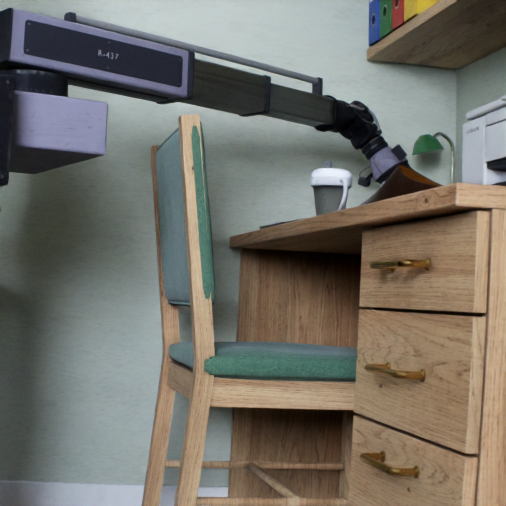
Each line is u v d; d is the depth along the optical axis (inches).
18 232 95.00
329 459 96.29
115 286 95.91
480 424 45.45
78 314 95.44
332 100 83.00
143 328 96.11
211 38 97.61
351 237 71.97
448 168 100.08
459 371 46.50
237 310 97.19
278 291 96.13
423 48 92.38
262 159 97.86
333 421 96.43
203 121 97.29
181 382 77.43
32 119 60.19
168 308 84.74
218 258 97.11
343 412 87.63
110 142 96.21
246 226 97.50
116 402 95.63
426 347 50.69
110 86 69.21
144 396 95.95
